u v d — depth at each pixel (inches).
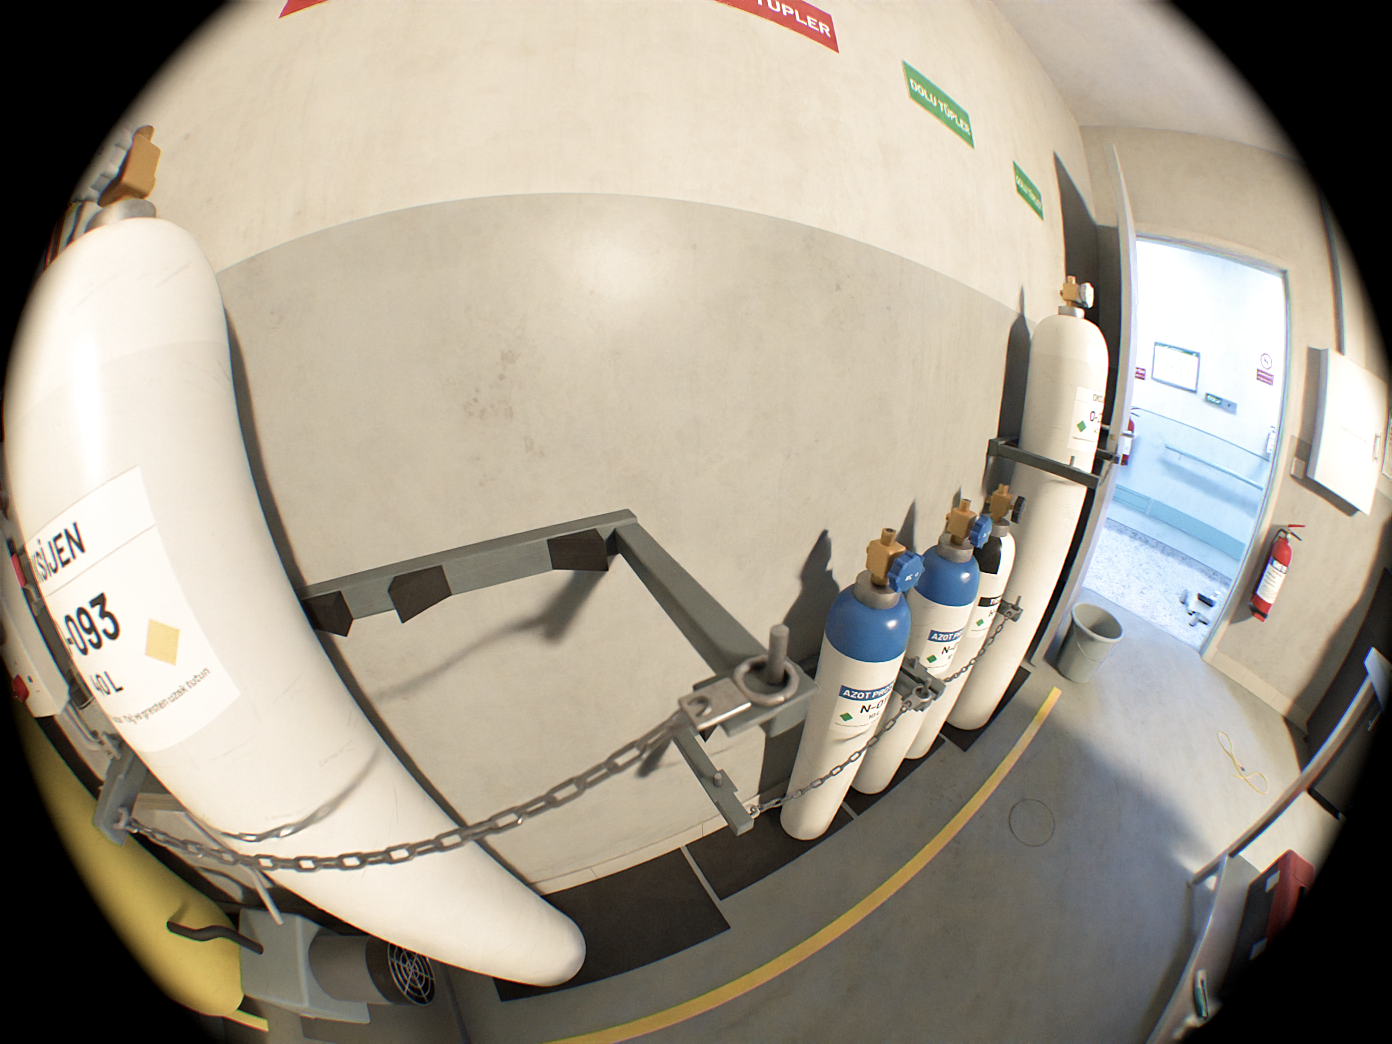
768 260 16.26
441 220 9.74
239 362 7.44
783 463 21.10
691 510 19.45
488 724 18.24
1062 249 32.24
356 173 7.08
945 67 14.42
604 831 26.81
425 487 13.26
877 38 11.75
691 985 19.60
